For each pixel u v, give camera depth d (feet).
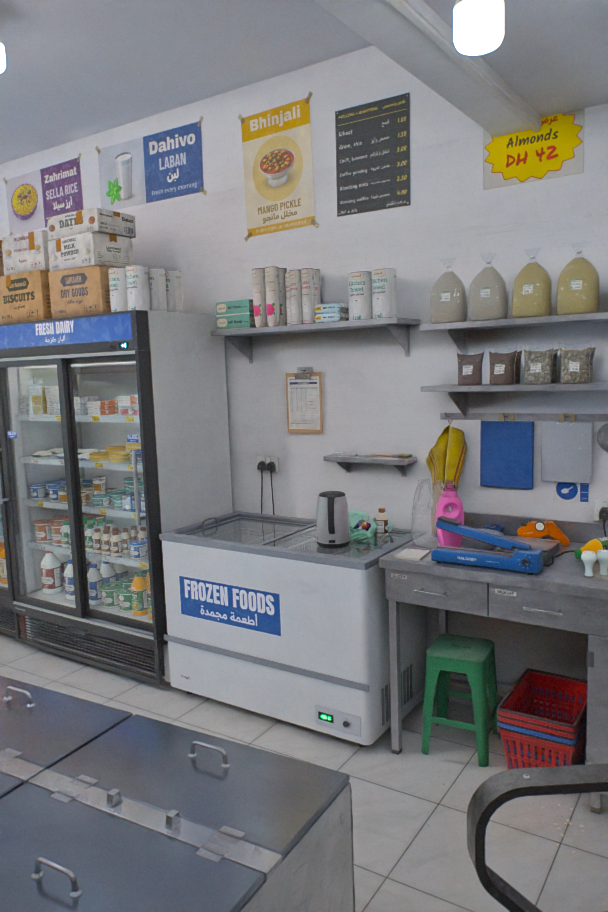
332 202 11.574
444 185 10.499
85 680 12.754
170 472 12.039
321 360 12.071
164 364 11.815
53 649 13.637
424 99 10.504
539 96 8.853
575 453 9.869
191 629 11.565
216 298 13.178
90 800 4.763
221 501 13.186
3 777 5.074
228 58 11.123
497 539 8.784
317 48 10.883
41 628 13.792
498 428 10.435
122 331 11.446
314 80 11.478
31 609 13.831
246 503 13.396
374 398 11.596
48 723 5.841
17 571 14.014
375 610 9.869
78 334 12.050
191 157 13.081
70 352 12.227
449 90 8.215
